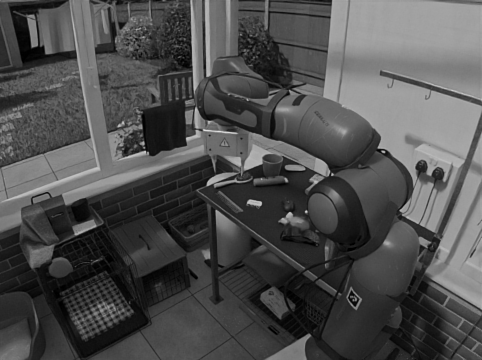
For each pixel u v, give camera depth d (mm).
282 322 1794
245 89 731
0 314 1702
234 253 2133
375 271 505
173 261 1867
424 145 1294
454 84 1137
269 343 1722
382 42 1311
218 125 898
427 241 1238
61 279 1999
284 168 1759
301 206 1461
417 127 1334
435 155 1179
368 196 488
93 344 1656
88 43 1621
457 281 1303
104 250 2150
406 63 1264
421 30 1156
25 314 1779
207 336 1758
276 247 1235
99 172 2016
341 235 493
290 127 587
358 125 506
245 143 893
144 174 2097
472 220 1243
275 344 1716
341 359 572
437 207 1257
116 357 1610
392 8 1210
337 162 537
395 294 514
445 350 1413
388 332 631
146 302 1883
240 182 1615
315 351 600
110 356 1611
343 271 1123
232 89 715
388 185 510
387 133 1465
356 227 481
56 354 1585
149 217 2216
